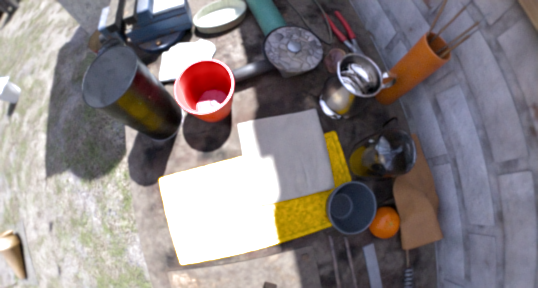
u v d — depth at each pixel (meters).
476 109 0.255
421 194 0.342
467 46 0.235
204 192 0.407
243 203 0.403
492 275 0.214
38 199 1.229
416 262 0.372
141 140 0.435
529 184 0.158
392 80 0.341
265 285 0.350
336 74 0.352
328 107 0.400
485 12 0.174
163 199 0.405
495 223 0.227
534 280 0.119
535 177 0.148
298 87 0.453
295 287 0.367
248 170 0.413
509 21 0.141
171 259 0.385
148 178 0.418
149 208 0.406
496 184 0.228
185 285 0.368
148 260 0.384
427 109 0.384
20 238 1.143
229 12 0.495
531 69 0.130
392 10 0.388
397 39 0.415
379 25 0.456
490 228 0.238
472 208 0.284
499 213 0.220
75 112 1.370
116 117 0.279
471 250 0.280
